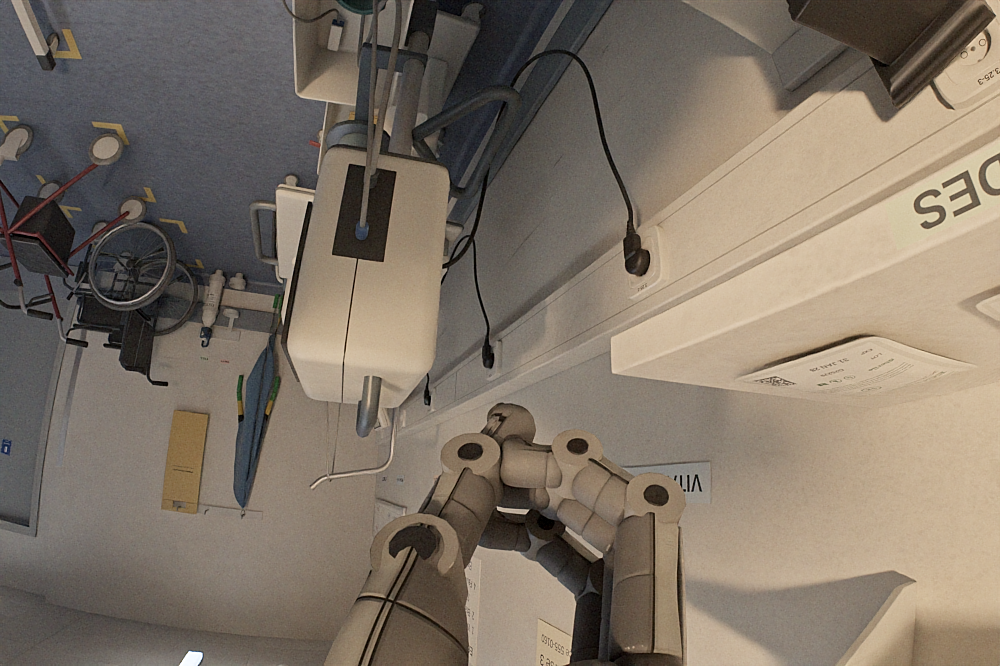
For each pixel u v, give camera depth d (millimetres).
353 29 783
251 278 3490
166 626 2682
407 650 82
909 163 288
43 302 1977
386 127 1355
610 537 141
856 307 152
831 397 310
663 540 113
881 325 167
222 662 2327
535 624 892
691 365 240
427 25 689
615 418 760
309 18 700
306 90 788
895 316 156
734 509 499
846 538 359
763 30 451
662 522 116
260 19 1350
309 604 3081
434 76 1356
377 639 83
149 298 2528
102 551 2671
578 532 149
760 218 446
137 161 2053
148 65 1478
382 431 2909
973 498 256
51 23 1181
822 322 169
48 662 1654
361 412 467
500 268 1411
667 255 590
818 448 409
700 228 535
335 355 421
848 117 343
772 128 433
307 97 786
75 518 2655
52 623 2126
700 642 498
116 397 2969
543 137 1219
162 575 2784
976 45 218
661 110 728
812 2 226
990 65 204
